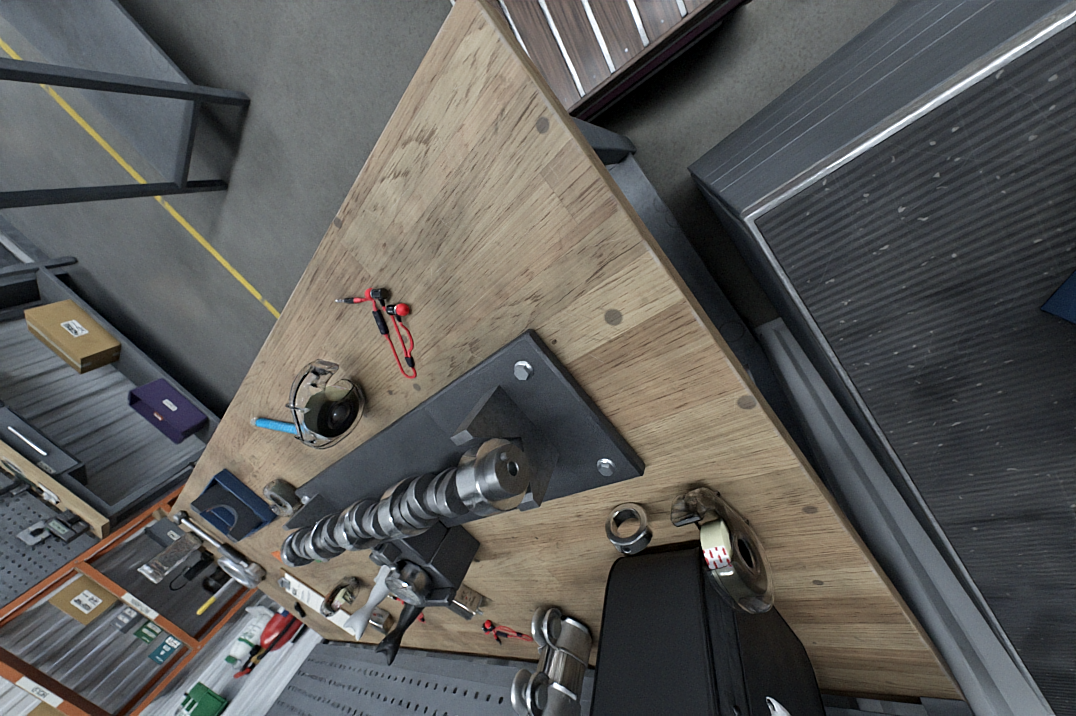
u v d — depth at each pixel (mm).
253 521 729
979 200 158
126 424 2531
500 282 265
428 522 318
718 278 1040
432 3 938
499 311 279
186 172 1338
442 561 439
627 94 894
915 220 169
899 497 510
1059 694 281
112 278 2293
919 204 165
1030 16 151
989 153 150
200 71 1286
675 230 835
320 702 966
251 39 1159
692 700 234
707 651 250
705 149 896
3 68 800
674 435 282
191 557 2466
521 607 552
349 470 479
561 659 466
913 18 363
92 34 1149
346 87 1131
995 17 182
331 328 362
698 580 292
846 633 330
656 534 351
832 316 201
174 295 2137
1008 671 341
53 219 2171
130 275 2195
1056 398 185
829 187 173
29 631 1917
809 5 719
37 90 1634
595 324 256
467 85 205
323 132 1240
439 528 456
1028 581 242
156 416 2366
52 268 2432
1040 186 150
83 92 1295
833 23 720
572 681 451
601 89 660
